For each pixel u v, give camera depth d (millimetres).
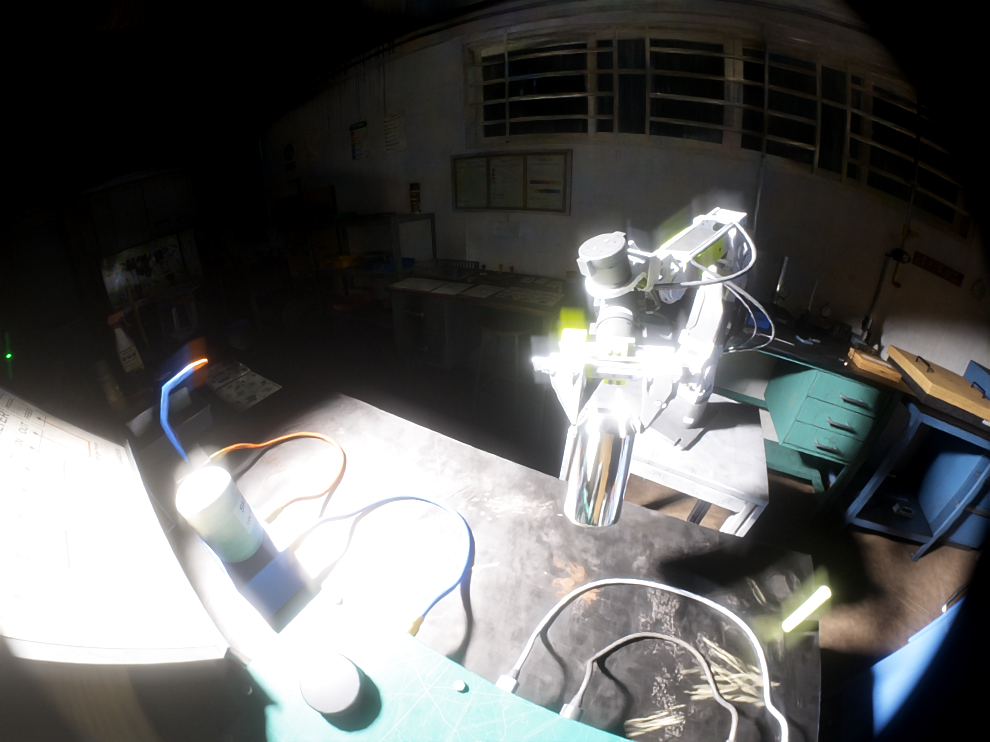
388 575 408
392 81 1722
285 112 2271
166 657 127
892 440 1042
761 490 486
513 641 329
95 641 91
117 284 2757
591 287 416
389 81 1730
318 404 766
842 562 888
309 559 420
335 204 2488
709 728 195
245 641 298
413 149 1927
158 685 209
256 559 328
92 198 2344
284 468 580
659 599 351
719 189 1201
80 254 2320
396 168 2061
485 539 460
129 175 2736
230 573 306
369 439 657
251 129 2612
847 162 762
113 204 2663
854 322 1037
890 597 628
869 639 545
